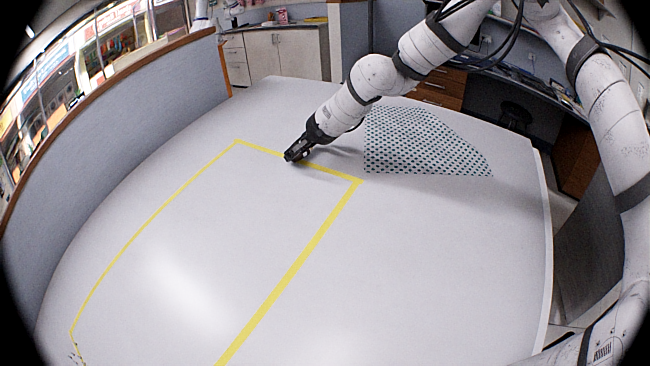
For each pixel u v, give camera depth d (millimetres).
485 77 1912
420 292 383
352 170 615
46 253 313
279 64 2572
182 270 422
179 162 685
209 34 820
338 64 1884
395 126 752
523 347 255
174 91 795
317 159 652
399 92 398
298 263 440
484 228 463
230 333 337
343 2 1527
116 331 283
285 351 320
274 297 391
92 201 568
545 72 1458
